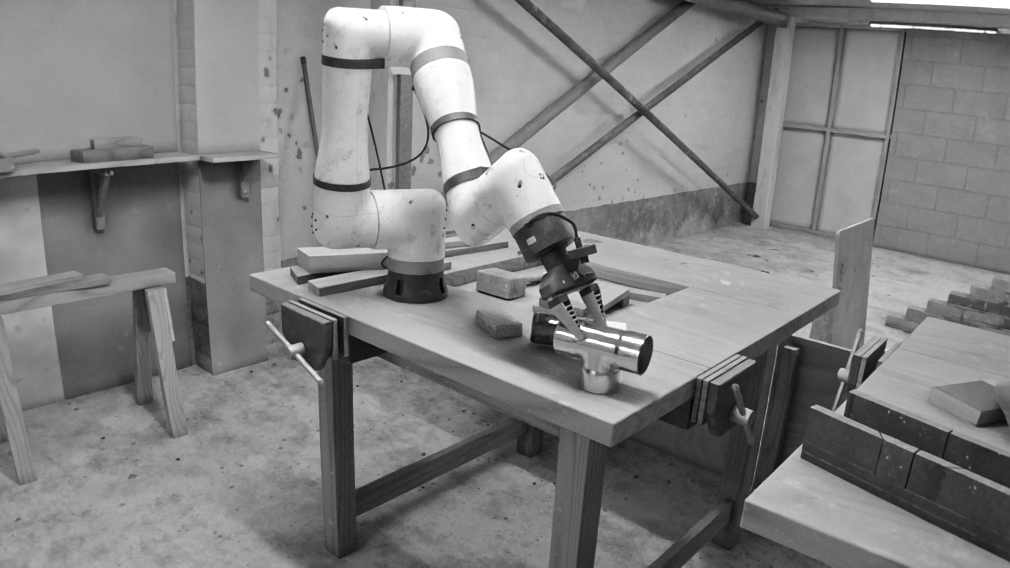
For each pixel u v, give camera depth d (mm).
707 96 6524
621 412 1188
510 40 4424
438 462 2325
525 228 1252
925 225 6544
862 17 6344
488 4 4211
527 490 2476
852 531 881
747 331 1618
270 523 2194
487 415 3011
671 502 2444
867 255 3546
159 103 2901
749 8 6115
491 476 2551
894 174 6648
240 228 3155
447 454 2350
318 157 1528
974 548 845
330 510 2025
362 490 2103
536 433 2679
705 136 6665
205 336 3191
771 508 929
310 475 2479
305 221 3614
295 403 3007
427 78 1440
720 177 7101
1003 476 912
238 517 2210
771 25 7160
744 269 2175
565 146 5090
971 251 6311
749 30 6444
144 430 2687
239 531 2141
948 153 6292
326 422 1945
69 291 2381
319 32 3413
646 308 1743
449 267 1980
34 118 2540
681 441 2708
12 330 2649
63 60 2569
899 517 913
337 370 1894
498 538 2204
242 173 3062
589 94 5163
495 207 1297
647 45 5588
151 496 2273
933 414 1228
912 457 914
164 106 2920
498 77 4421
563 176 4814
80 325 2857
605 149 5473
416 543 2154
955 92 6150
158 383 3095
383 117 3454
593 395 1247
